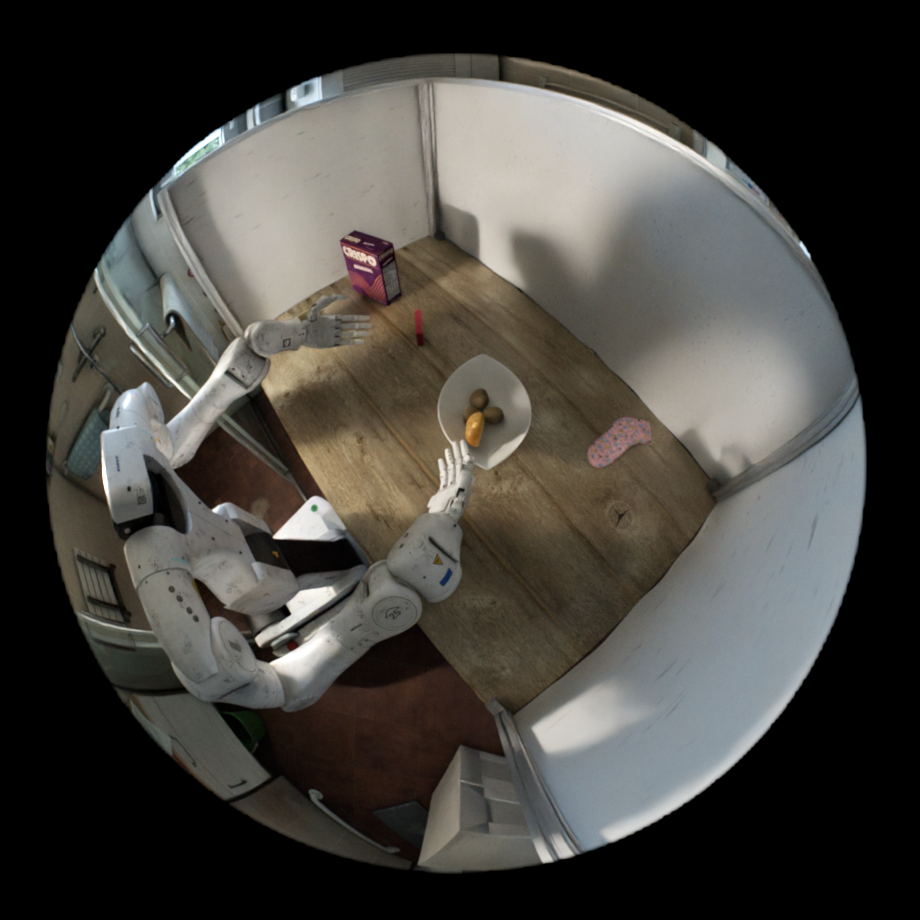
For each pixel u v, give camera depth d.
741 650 0.277
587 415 0.893
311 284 1.038
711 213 0.388
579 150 0.508
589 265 0.756
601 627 0.711
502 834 0.537
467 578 0.760
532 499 0.819
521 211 0.800
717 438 0.733
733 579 0.438
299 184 0.698
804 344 0.368
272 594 0.700
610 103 0.481
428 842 0.628
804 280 0.273
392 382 0.934
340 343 0.810
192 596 0.333
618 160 0.459
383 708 1.324
